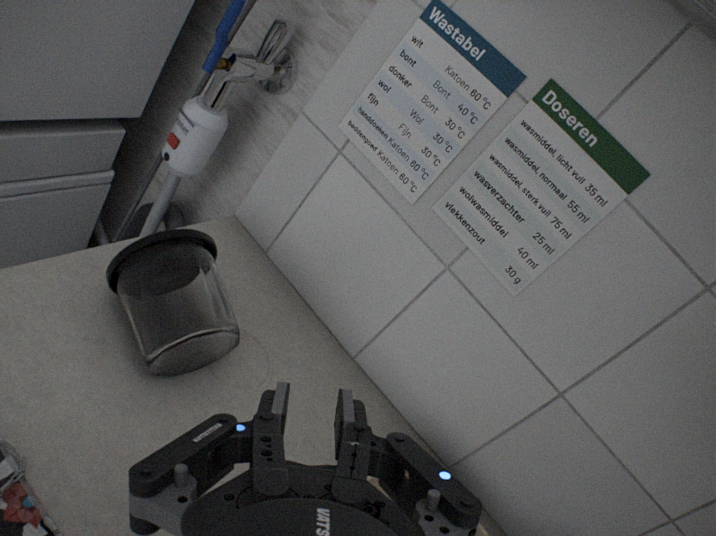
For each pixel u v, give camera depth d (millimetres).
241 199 570
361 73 453
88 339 363
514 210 410
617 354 392
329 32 467
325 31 469
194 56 561
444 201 439
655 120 341
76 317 368
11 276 355
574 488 435
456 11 396
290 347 488
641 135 349
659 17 324
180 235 367
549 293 411
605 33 345
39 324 345
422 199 451
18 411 298
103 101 470
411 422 511
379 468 219
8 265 548
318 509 130
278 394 248
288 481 168
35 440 293
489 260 430
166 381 381
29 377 316
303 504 132
